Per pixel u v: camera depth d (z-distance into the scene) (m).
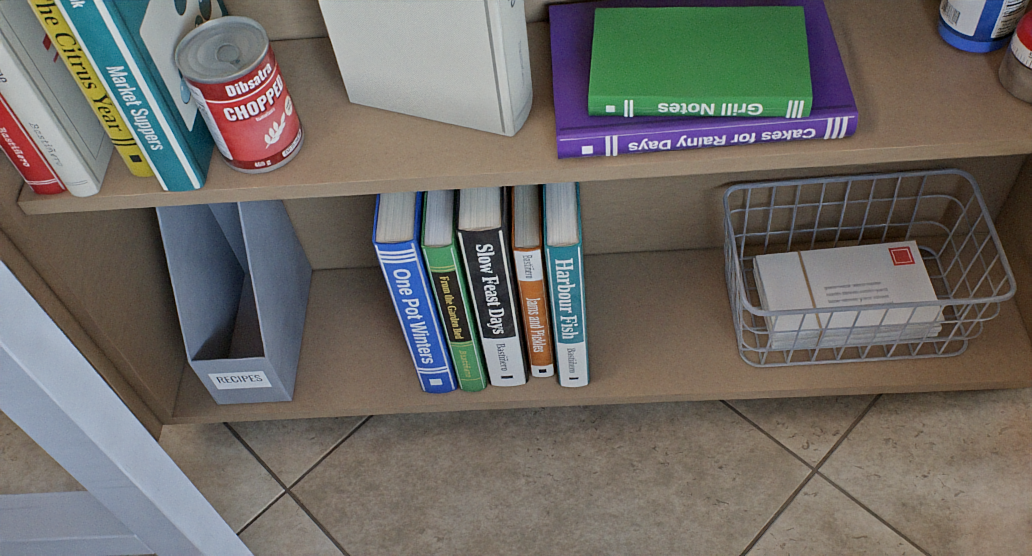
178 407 1.155
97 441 0.789
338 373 1.162
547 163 0.824
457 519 1.166
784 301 1.118
